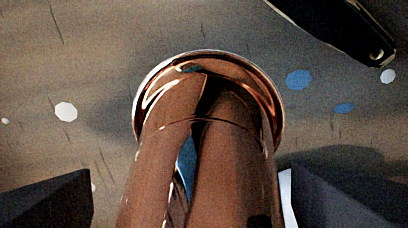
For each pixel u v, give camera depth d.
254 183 0.135
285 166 0.311
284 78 0.270
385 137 0.302
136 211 0.126
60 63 0.254
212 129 0.150
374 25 0.243
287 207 0.283
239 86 0.178
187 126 0.152
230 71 0.184
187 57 0.186
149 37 0.249
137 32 0.246
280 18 0.247
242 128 0.155
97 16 0.239
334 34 0.244
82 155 0.294
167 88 0.180
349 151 0.307
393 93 0.281
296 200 0.130
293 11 0.234
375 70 0.270
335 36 0.244
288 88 0.274
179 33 0.248
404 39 0.259
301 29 0.252
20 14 0.235
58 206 0.111
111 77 0.262
